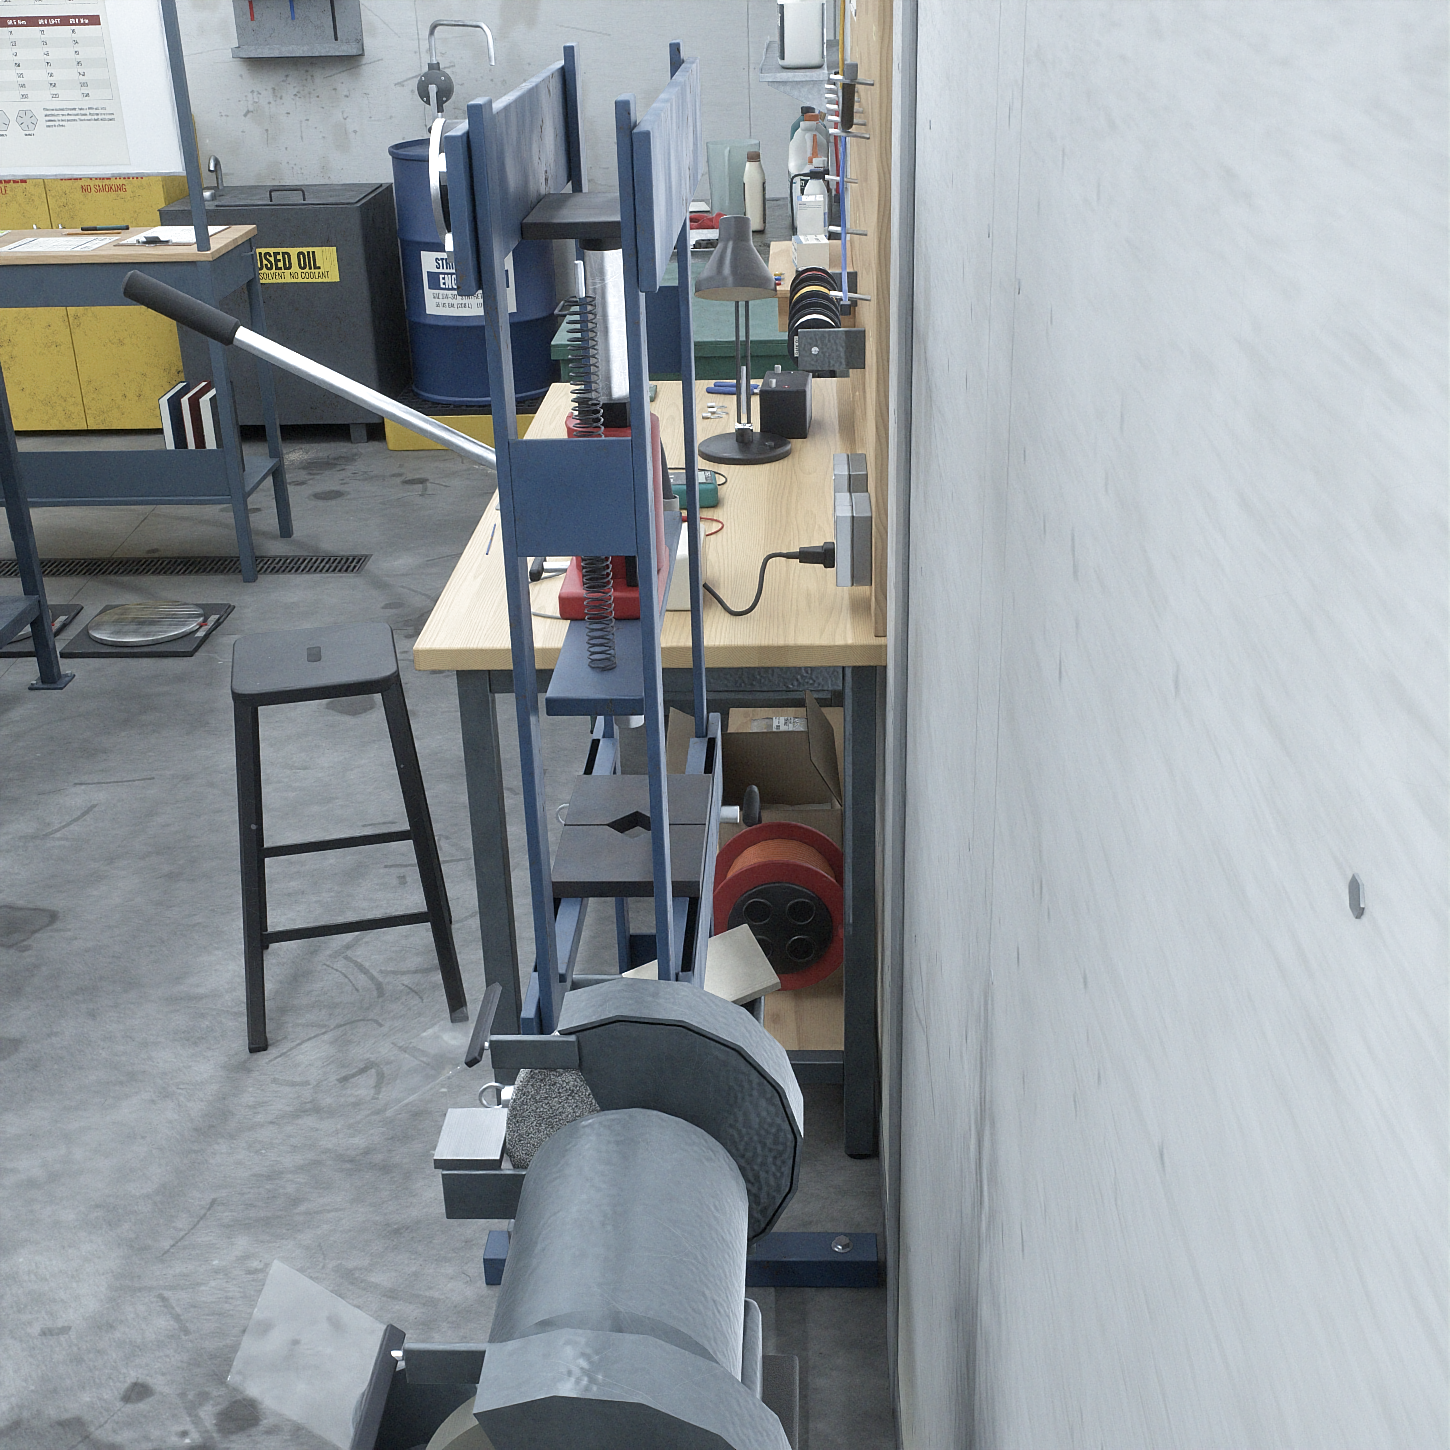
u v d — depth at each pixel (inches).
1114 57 23.71
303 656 121.38
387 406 68.08
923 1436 69.73
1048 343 30.42
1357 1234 13.49
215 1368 97.33
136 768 166.43
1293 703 15.13
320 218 252.71
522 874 146.00
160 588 211.12
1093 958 26.07
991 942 41.06
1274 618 15.72
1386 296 12.62
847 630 98.10
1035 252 32.08
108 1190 111.22
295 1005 129.42
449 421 260.11
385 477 250.13
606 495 58.75
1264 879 16.15
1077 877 27.58
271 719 175.71
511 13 263.47
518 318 258.11
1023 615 34.31
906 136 68.28
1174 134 19.87
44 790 162.77
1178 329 19.71
